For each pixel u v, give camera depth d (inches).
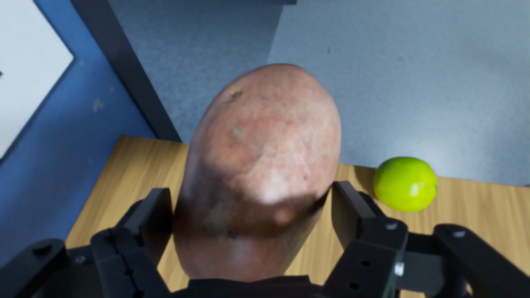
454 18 75.71
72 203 17.06
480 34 71.90
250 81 5.40
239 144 4.87
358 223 4.31
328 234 15.53
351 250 3.18
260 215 4.64
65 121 15.95
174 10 89.21
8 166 13.23
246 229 4.63
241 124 4.98
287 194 4.74
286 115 4.98
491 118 59.42
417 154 56.97
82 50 16.44
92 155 18.16
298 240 5.02
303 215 4.89
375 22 77.64
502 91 62.56
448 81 65.33
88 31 16.67
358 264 2.96
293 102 5.09
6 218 13.39
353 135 60.57
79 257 3.78
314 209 5.03
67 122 16.09
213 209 4.77
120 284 2.79
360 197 4.89
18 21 12.07
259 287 3.06
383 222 3.95
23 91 12.67
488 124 58.78
